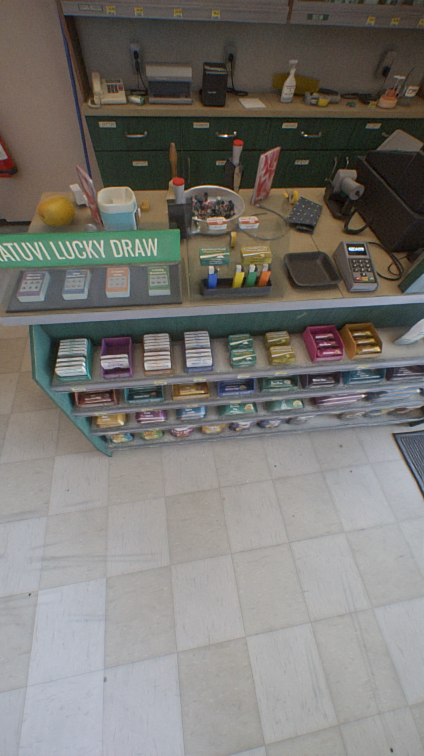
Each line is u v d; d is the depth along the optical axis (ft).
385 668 3.243
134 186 5.781
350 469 4.449
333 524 4.022
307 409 3.765
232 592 3.566
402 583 3.680
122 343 2.756
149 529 3.905
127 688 3.084
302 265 2.467
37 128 5.537
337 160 5.740
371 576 3.709
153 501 4.097
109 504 4.055
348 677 3.193
